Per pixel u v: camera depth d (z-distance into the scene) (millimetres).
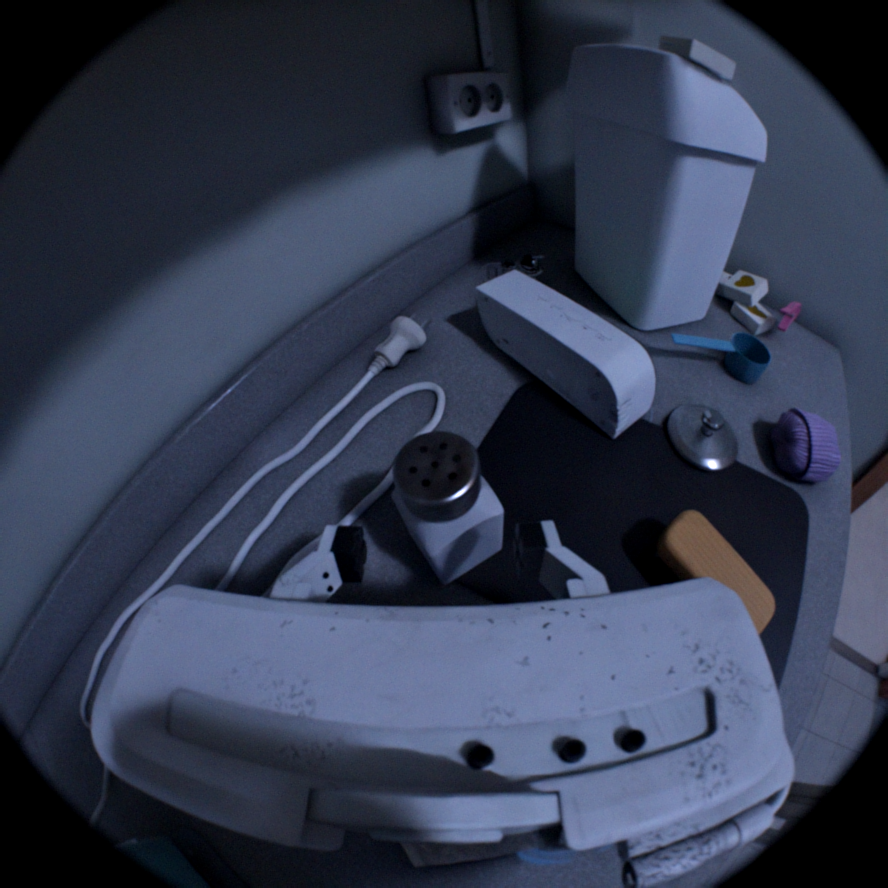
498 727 73
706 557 185
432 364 355
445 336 377
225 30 119
